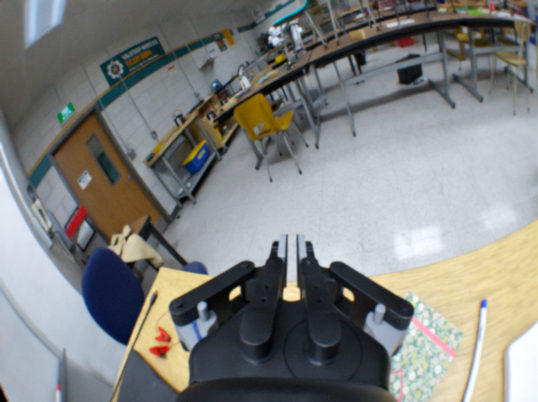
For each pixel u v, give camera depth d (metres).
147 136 2.601
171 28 3.081
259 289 0.084
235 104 1.811
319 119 2.218
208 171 3.444
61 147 1.285
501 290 0.078
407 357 0.112
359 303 0.085
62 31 0.638
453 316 0.114
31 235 0.260
